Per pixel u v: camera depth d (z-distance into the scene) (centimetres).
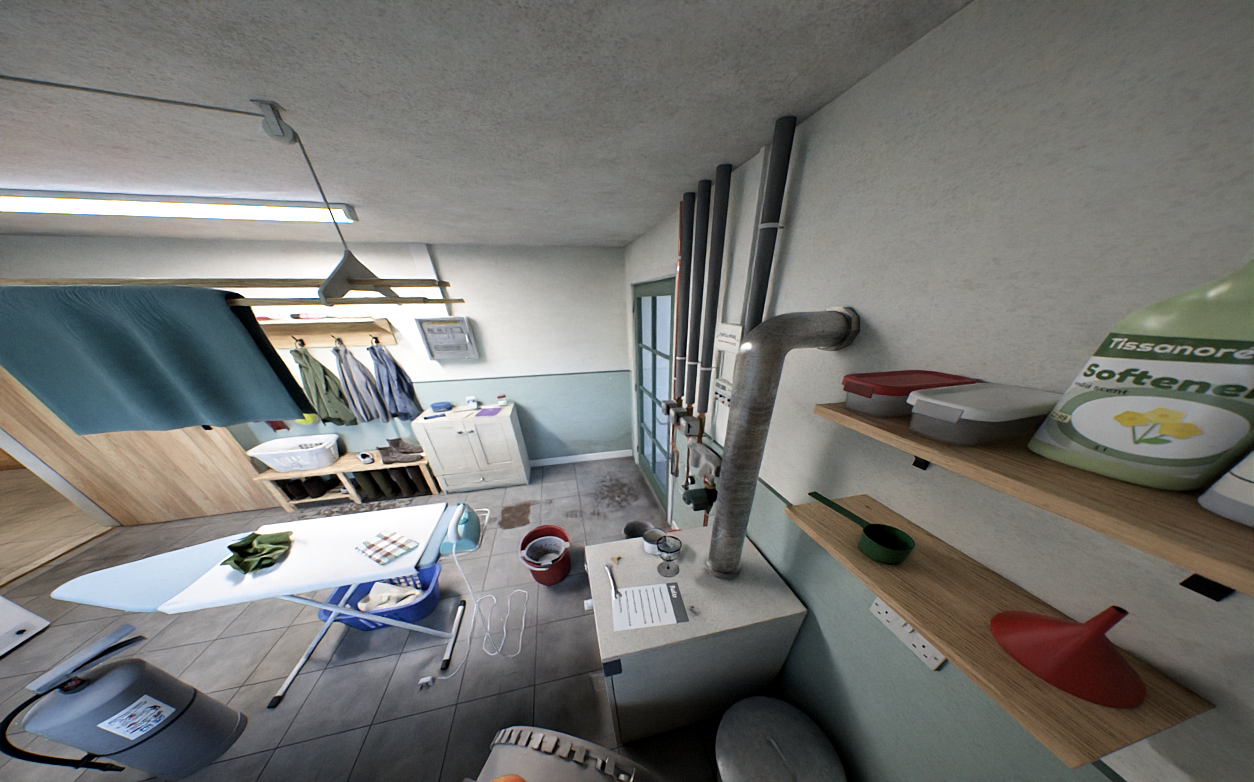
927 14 46.4
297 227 168.4
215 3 43.3
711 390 141.5
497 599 182.2
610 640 89.2
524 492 284.5
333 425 266.4
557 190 117.5
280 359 74.1
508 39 49.9
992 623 43.4
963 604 46.5
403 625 147.6
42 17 45.1
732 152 89.0
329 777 114.3
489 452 268.8
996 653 40.0
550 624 167.7
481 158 90.8
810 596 98.1
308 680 144.0
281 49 51.3
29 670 149.4
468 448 261.9
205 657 154.0
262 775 115.0
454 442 257.4
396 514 139.2
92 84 58.7
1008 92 42.5
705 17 46.4
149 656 154.7
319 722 129.5
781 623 97.7
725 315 120.3
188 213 121.8
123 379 65.6
